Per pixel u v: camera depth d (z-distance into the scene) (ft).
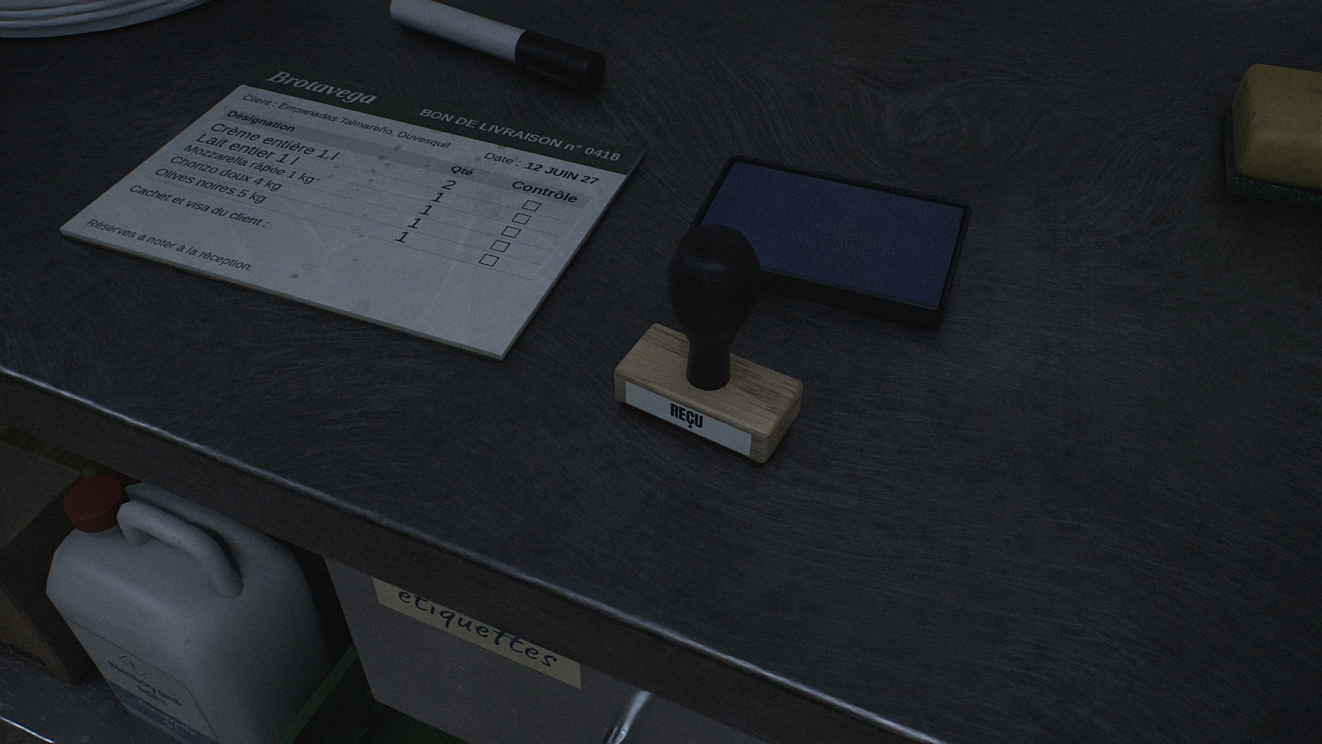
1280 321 1.408
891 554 1.145
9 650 3.463
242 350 1.357
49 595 2.908
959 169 1.645
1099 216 1.564
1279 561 1.143
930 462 1.235
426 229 1.510
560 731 1.426
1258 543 1.159
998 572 1.130
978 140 1.701
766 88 1.809
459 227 1.514
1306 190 1.567
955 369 1.341
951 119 1.743
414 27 1.912
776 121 1.738
